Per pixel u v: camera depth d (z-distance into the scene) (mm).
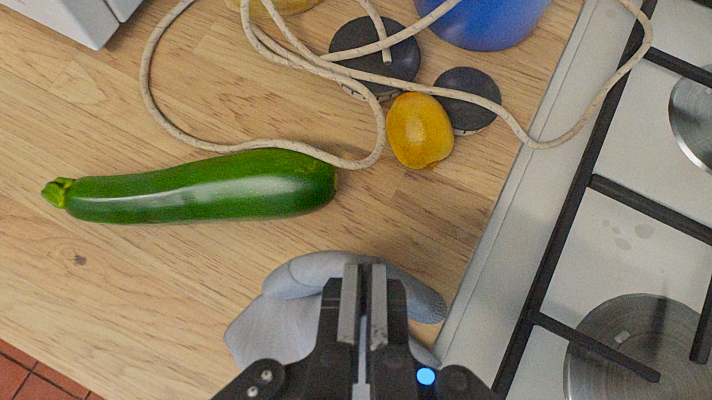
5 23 388
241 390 128
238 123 373
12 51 381
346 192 361
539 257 376
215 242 344
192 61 387
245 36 396
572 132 403
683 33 446
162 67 384
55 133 363
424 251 350
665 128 416
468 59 400
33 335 320
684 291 374
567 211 363
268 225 350
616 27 444
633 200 369
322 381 130
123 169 357
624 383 347
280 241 347
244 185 307
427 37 405
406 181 366
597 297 369
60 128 364
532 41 409
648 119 418
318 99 382
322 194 313
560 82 418
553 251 353
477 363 350
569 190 376
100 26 356
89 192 313
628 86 426
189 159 362
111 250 339
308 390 128
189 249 342
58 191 317
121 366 317
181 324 327
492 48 396
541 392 347
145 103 368
